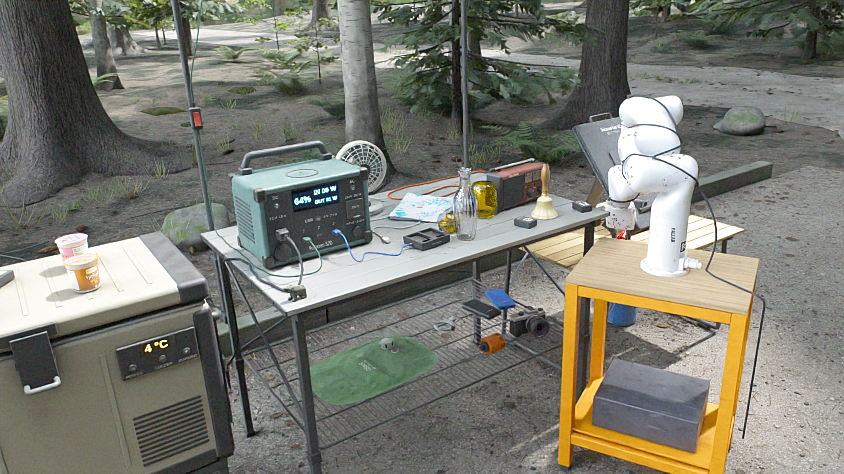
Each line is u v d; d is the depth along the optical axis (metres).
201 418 1.538
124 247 1.650
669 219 1.688
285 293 1.541
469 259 1.719
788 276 3.182
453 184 2.340
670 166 1.644
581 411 1.995
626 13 6.146
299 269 1.671
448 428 2.186
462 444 2.109
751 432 2.107
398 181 4.689
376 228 1.937
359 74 4.458
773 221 3.899
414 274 1.628
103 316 1.346
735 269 1.756
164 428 1.491
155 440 1.487
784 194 4.368
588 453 2.044
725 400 1.643
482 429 2.176
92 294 1.394
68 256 1.508
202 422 1.543
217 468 1.606
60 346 1.320
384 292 3.049
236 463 2.067
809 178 4.685
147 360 1.418
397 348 2.077
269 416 2.291
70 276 1.384
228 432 1.585
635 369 2.017
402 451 2.089
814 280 3.129
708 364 2.487
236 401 2.385
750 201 4.261
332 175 1.699
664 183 1.653
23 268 1.549
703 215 4.047
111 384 1.394
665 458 1.804
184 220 3.819
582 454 2.041
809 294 2.994
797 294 2.999
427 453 2.075
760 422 2.152
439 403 2.323
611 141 2.662
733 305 1.564
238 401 2.384
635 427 1.860
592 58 6.277
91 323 1.337
